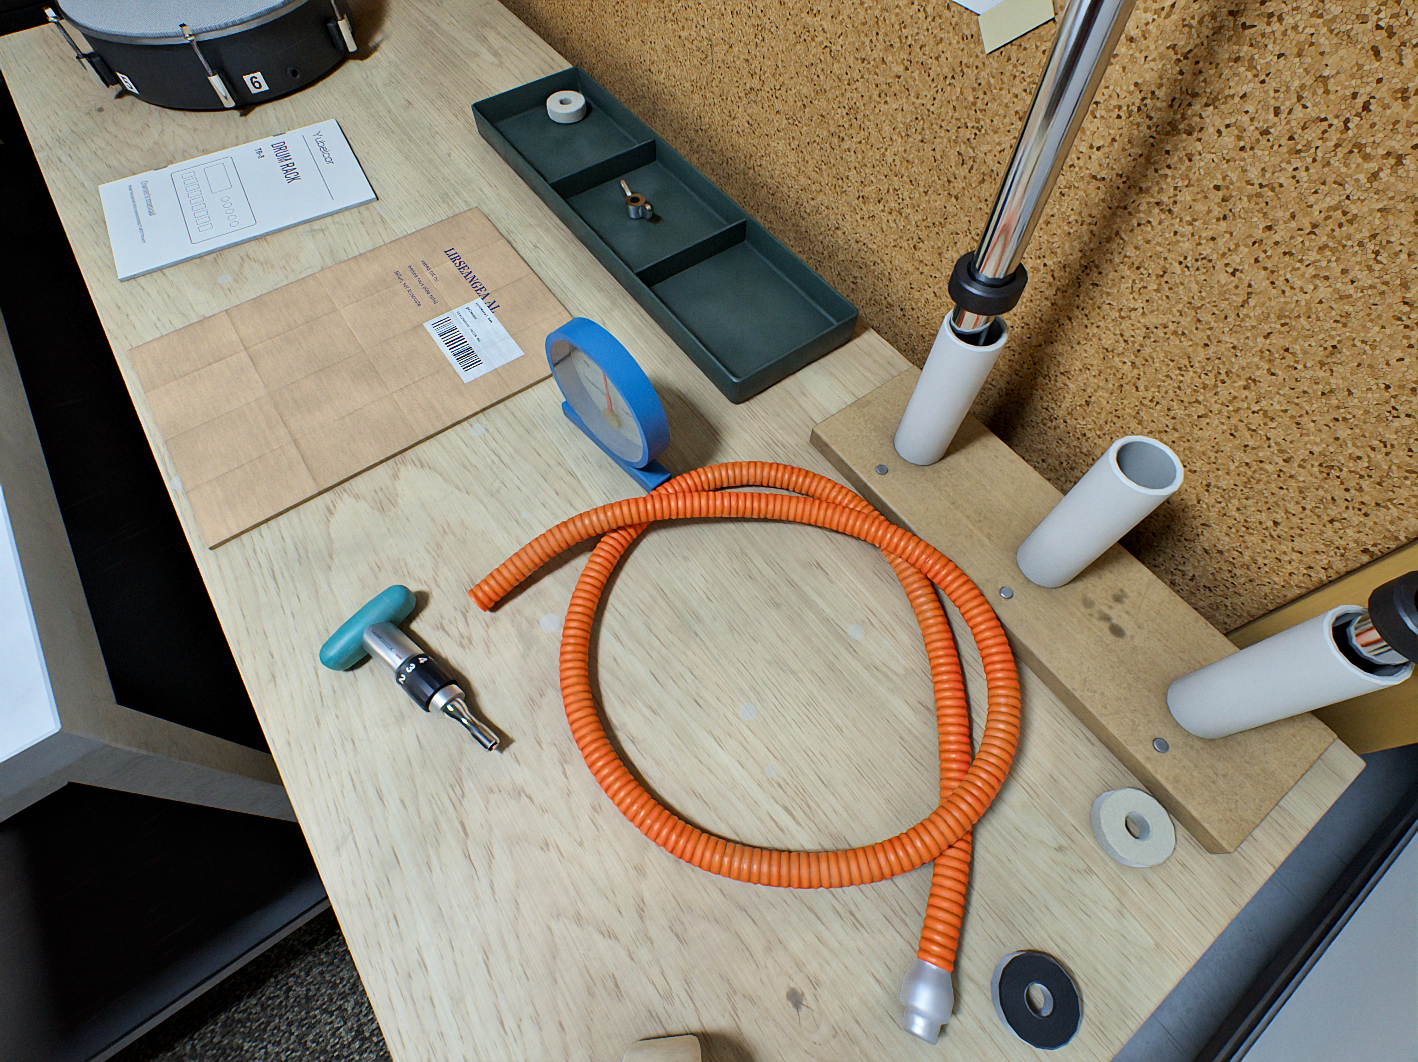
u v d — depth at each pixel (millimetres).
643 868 351
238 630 413
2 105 1507
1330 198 281
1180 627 398
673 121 653
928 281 489
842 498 443
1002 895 346
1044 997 323
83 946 816
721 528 449
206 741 502
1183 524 419
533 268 569
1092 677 383
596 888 347
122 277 557
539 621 417
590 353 381
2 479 436
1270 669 308
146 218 592
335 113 677
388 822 361
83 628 443
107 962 808
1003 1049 316
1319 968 364
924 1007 304
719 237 561
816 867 332
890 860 329
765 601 424
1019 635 395
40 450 522
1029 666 402
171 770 459
